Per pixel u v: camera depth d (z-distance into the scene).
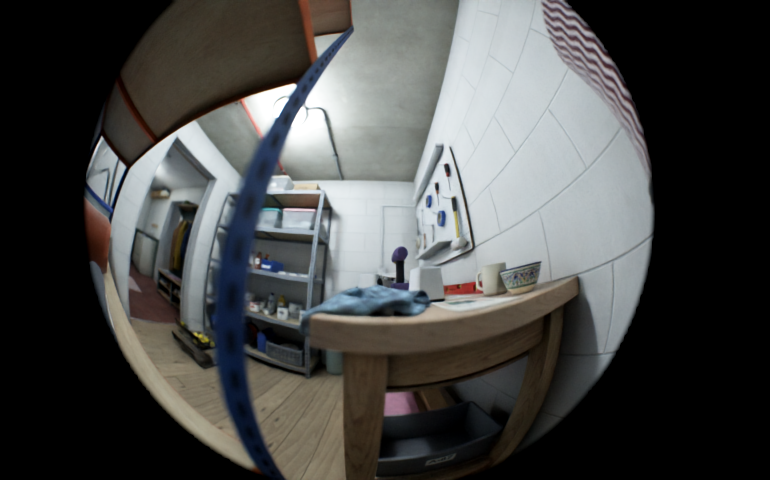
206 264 1.511
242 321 0.101
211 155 1.583
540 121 0.320
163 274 1.473
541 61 0.210
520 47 0.265
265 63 0.223
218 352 0.063
